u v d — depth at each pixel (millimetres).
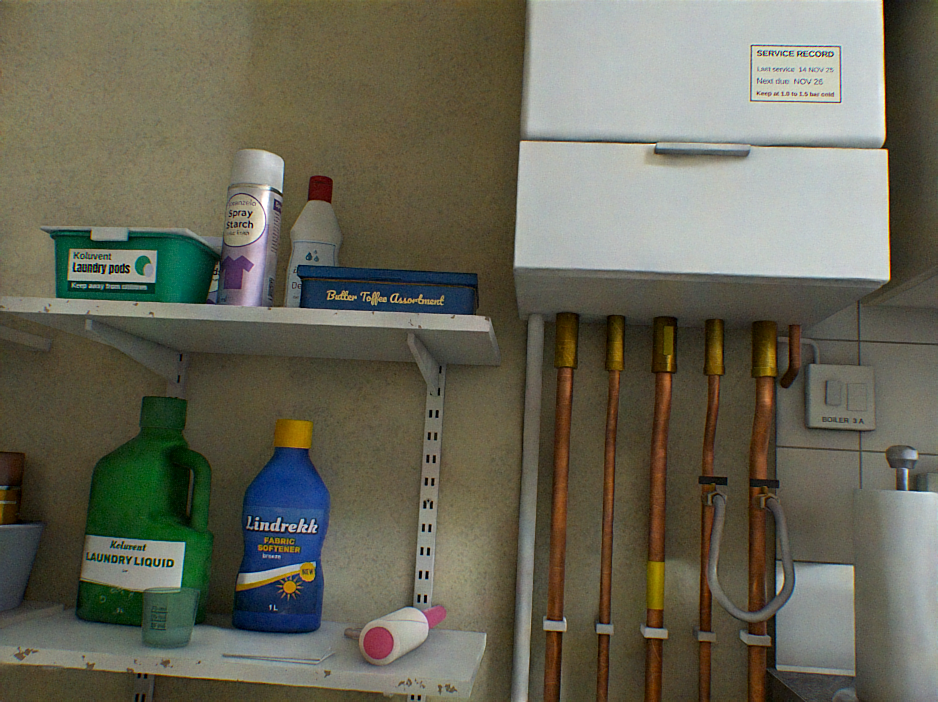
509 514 1169
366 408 1207
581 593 1145
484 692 1135
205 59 1311
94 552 1065
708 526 1108
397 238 1242
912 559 883
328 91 1287
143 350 1113
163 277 980
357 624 1142
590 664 1130
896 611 882
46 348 1226
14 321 1269
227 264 991
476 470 1181
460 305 953
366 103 1279
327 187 1165
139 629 1025
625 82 935
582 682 1127
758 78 923
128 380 1241
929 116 983
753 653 1078
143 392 1236
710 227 902
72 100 1318
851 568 1114
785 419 1150
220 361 1234
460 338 969
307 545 1070
